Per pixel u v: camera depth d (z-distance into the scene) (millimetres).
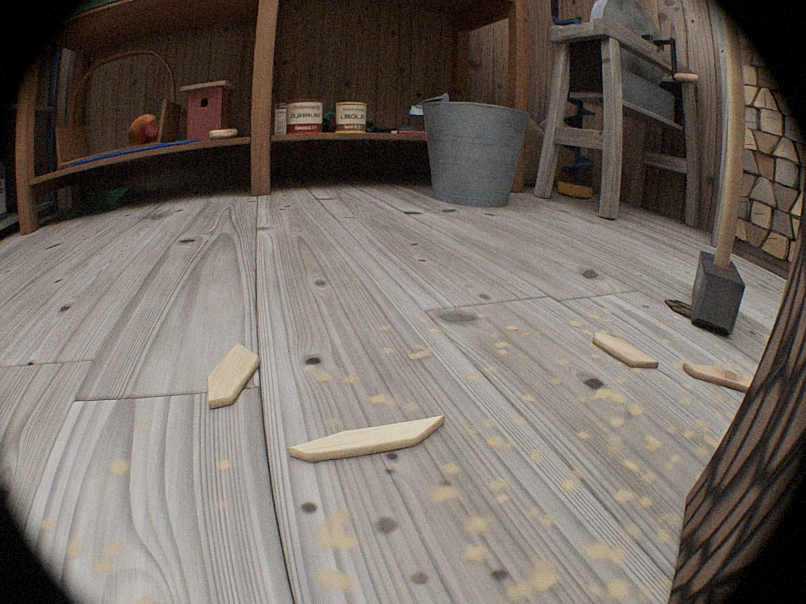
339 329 353
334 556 150
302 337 337
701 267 398
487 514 175
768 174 661
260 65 953
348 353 316
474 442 226
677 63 952
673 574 120
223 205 978
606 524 160
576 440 223
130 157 927
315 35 1418
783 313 104
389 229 717
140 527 142
